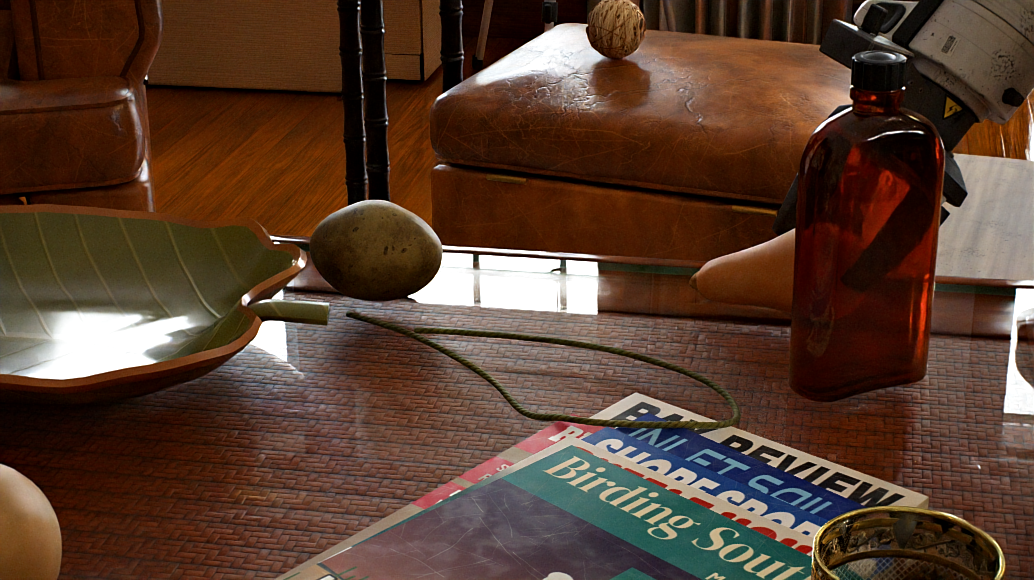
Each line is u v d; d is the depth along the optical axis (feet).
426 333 3.884
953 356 3.806
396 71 11.957
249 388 3.708
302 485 3.311
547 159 6.583
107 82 6.859
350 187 7.914
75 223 4.150
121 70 7.113
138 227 4.129
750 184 6.284
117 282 4.040
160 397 3.674
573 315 4.044
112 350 3.725
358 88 7.750
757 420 3.535
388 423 3.547
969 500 3.222
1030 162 5.863
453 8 7.502
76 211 4.165
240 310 3.605
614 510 2.972
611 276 4.237
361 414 3.586
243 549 3.098
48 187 6.755
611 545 2.866
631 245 6.575
